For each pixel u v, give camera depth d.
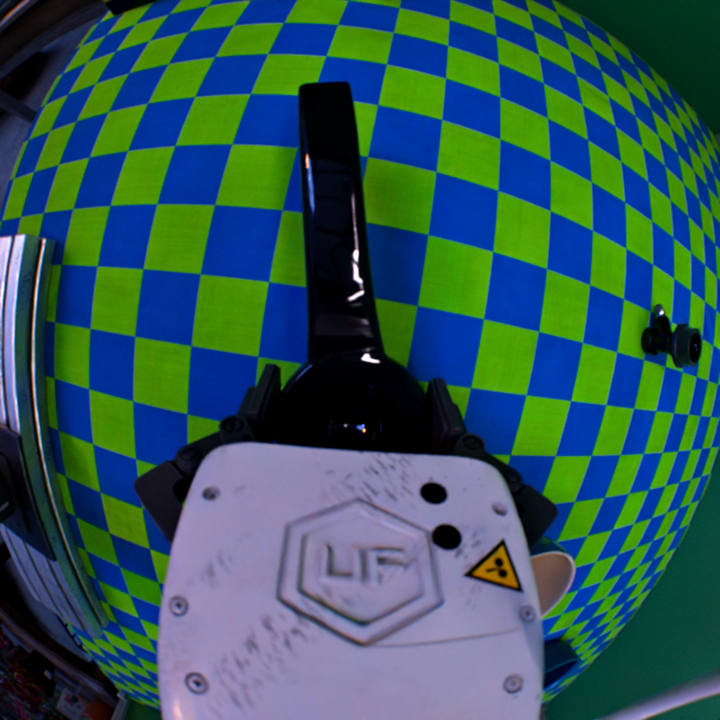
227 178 0.176
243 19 0.152
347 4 0.157
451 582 0.064
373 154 0.181
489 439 0.212
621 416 0.223
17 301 0.134
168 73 0.155
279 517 0.077
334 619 0.054
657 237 0.206
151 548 0.203
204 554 0.064
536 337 0.205
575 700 0.276
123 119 0.158
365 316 0.134
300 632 0.051
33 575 0.158
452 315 0.198
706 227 0.212
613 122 0.188
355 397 0.167
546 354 0.208
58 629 1.002
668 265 0.210
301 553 0.069
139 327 0.183
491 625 0.054
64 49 0.552
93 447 0.189
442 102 0.179
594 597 0.262
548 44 0.172
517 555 0.072
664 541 0.268
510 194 0.191
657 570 0.281
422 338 0.199
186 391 0.191
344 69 0.170
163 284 0.181
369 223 0.187
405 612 0.057
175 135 0.166
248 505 0.079
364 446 0.166
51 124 0.143
